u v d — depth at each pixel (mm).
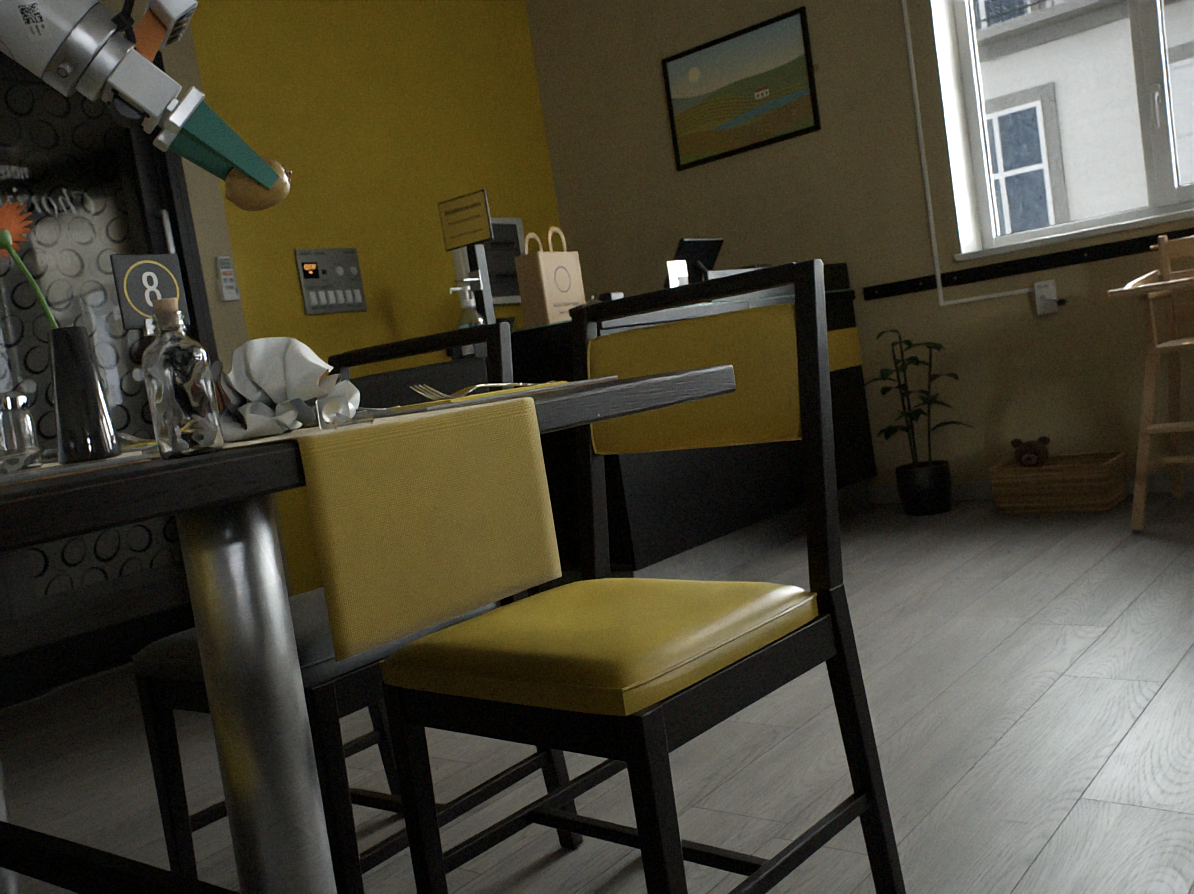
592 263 5502
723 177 4958
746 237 4929
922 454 4562
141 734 2895
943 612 2850
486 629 1367
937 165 4348
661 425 1563
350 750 1960
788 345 1426
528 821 1535
